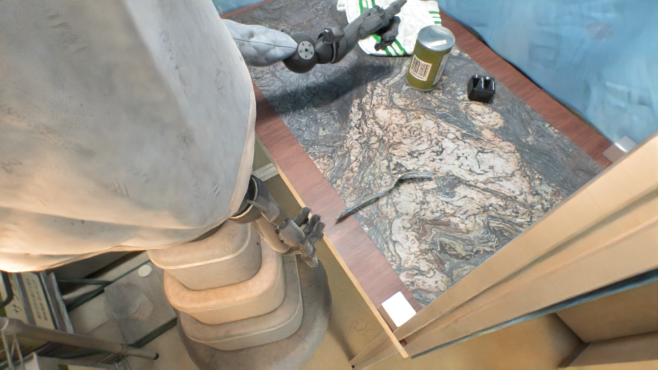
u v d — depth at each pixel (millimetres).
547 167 693
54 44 176
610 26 640
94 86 199
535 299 213
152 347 1340
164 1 256
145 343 1332
